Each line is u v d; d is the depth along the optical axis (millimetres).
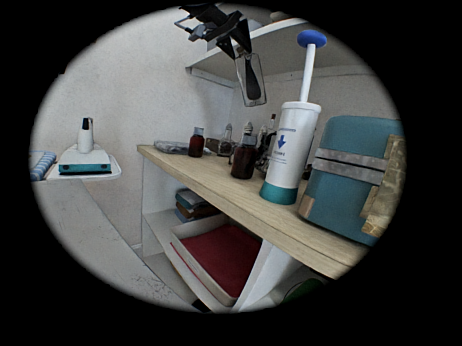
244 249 619
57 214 170
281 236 185
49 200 195
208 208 806
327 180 183
